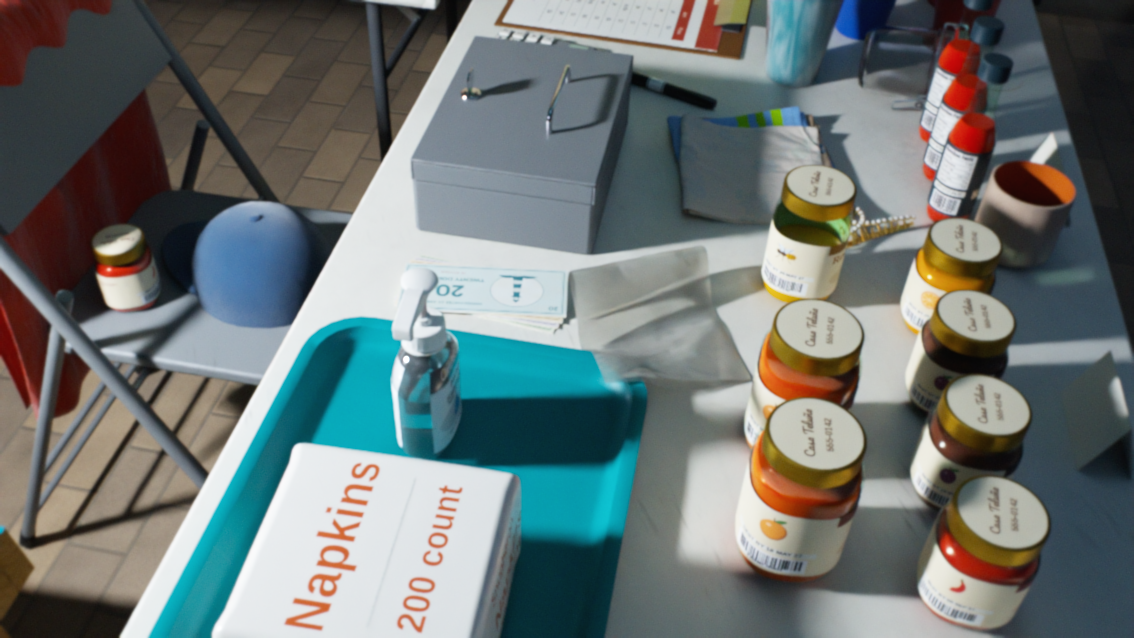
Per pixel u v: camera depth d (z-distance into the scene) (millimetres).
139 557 1661
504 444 882
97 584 1623
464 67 1159
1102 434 873
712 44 1384
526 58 1177
